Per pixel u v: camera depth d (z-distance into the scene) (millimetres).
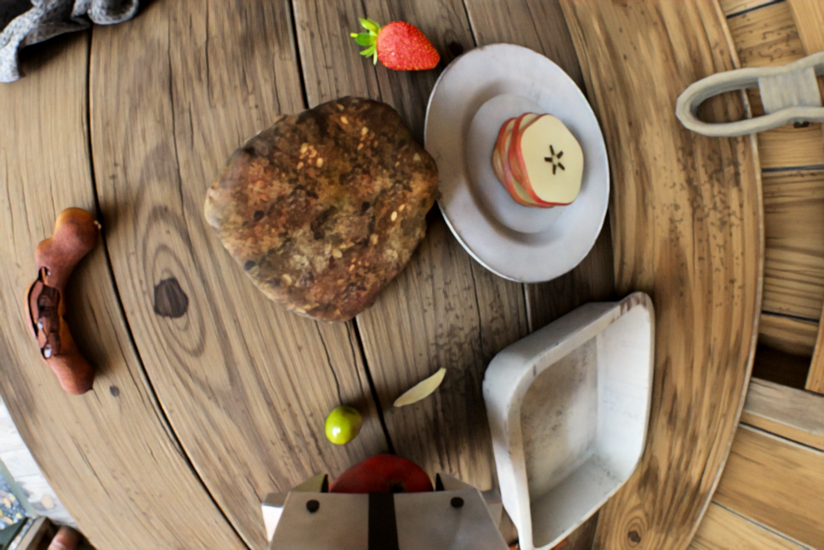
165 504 153
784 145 151
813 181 135
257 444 178
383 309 205
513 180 212
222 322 166
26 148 103
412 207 170
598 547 366
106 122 126
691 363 225
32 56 92
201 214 157
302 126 117
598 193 254
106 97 123
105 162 129
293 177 124
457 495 125
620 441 294
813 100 76
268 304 176
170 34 133
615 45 213
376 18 182
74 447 126
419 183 165
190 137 149
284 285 144
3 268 103
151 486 149
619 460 287
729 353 189
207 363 164
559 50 248
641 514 287
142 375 148
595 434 314
